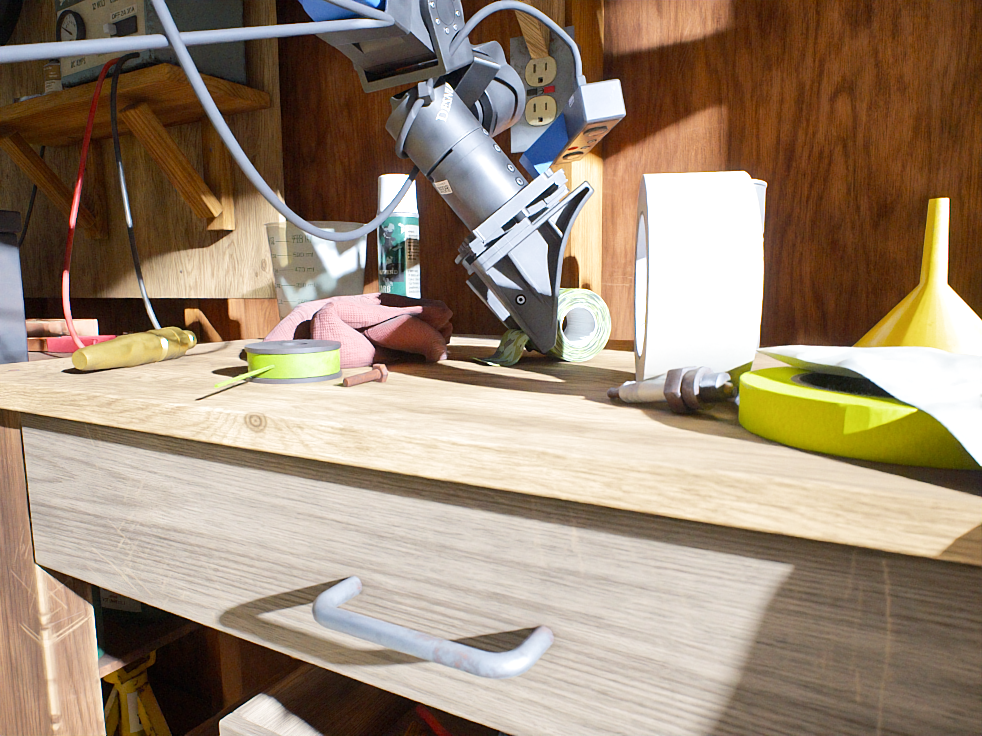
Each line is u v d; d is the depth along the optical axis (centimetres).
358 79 94.9
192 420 35.5
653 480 23.6
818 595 22.5
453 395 37.6
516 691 28.9
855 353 28.2
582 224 74.7
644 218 34.6
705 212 31.7
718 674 24.5
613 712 26.8
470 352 59.8
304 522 34.0
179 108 89.4
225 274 97.9
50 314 139.9
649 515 25.1
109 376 46.7
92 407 39.9
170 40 30.5
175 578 39.8
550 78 67.5
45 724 50.5
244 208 94.5
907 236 65.4
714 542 24.0
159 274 105.2
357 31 44.2
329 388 40.5
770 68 69.5
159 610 85.3
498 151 50.4
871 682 22.0
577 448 25.6
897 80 64.3
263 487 35.2
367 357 50.4
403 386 41.0
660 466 23.5
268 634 36.4
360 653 33.2
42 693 50.2
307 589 34.5
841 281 68.6
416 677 31.6
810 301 70.2
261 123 91.1
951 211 63.4
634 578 25.7
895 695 21.7
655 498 23.7
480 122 53.5
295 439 31.9
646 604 25.6
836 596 22.3
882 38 64.5
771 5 68.7
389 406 34.5
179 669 132.1
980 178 62.0
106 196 109.6
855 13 65.3
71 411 41.0
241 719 47.5
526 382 42.1
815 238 69.3
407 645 27.1
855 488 20.6
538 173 51.8
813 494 21.1
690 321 31.6
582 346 51.9
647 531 25.2
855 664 22.2
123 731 95.6
